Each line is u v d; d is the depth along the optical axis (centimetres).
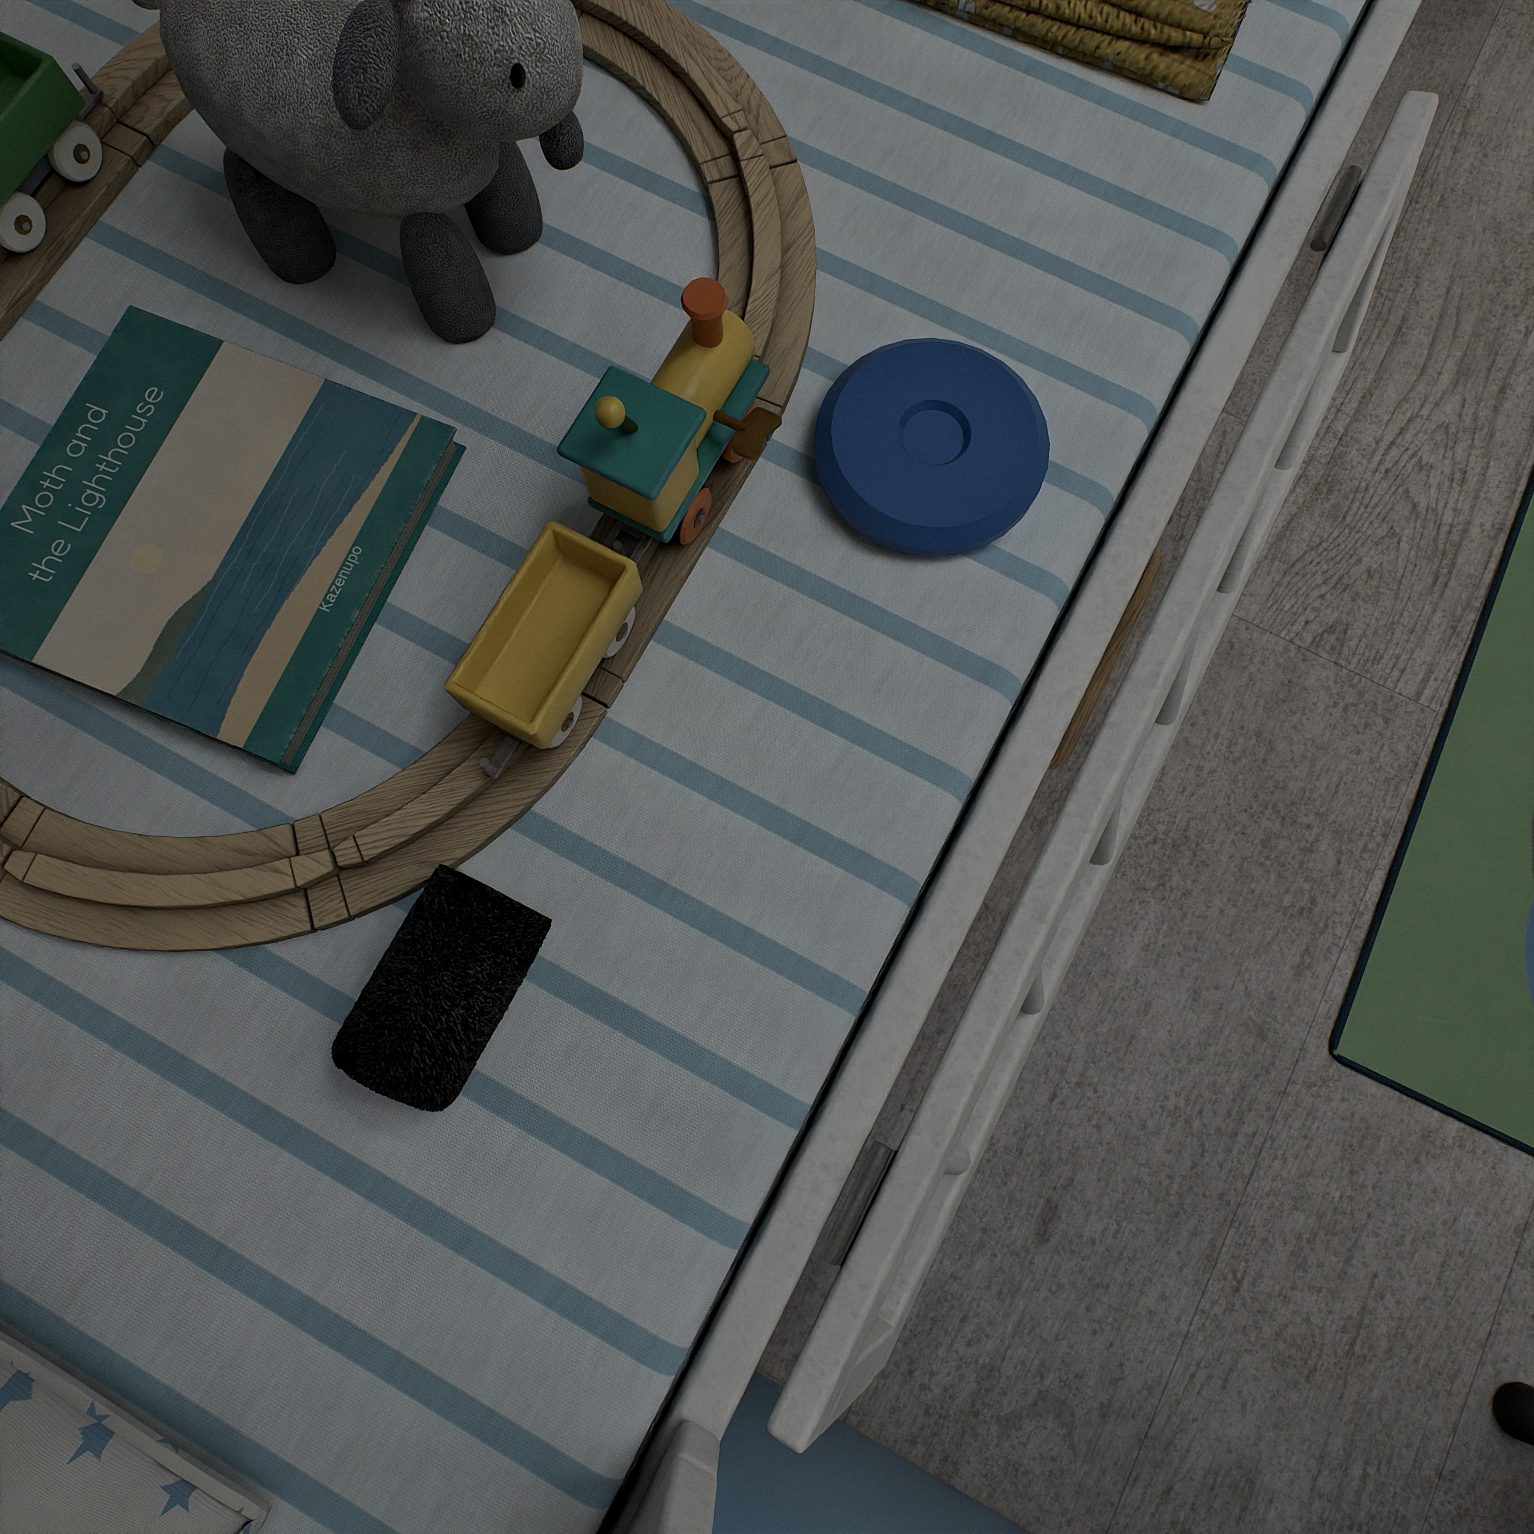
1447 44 101.7
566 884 42.9
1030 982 46.0
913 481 44.7
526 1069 41.2
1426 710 86.2
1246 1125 78.7
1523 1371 74.9
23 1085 41.0
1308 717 86.0
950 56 52.5
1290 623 87.9
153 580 44.1
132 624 43.6
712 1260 39.7
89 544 44.5
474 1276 39.5
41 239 48.8
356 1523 37.6
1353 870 83.1
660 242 49.9
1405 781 84.8
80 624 43.6
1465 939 81.3
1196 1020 80.4
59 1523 32.9
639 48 51.6
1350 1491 73.1
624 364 48.4
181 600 43.9
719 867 43.0
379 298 49.2
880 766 44.0
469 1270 39.5
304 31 37.2
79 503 44.9
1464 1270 76.4
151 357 46.5
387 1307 39.2
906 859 43.2
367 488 45.1
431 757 43.3
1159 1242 76.8
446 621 45.5
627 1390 38.6
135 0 40.0
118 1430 35.0
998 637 45.4
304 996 41.8
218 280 49.4
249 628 43.6
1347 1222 77.1
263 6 37.2
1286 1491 73.1
